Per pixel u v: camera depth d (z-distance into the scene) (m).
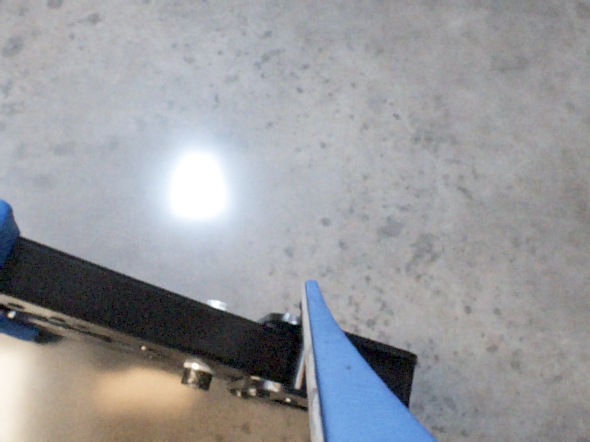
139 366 0.178
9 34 0.224
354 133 0.225
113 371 0.176
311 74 0.235
